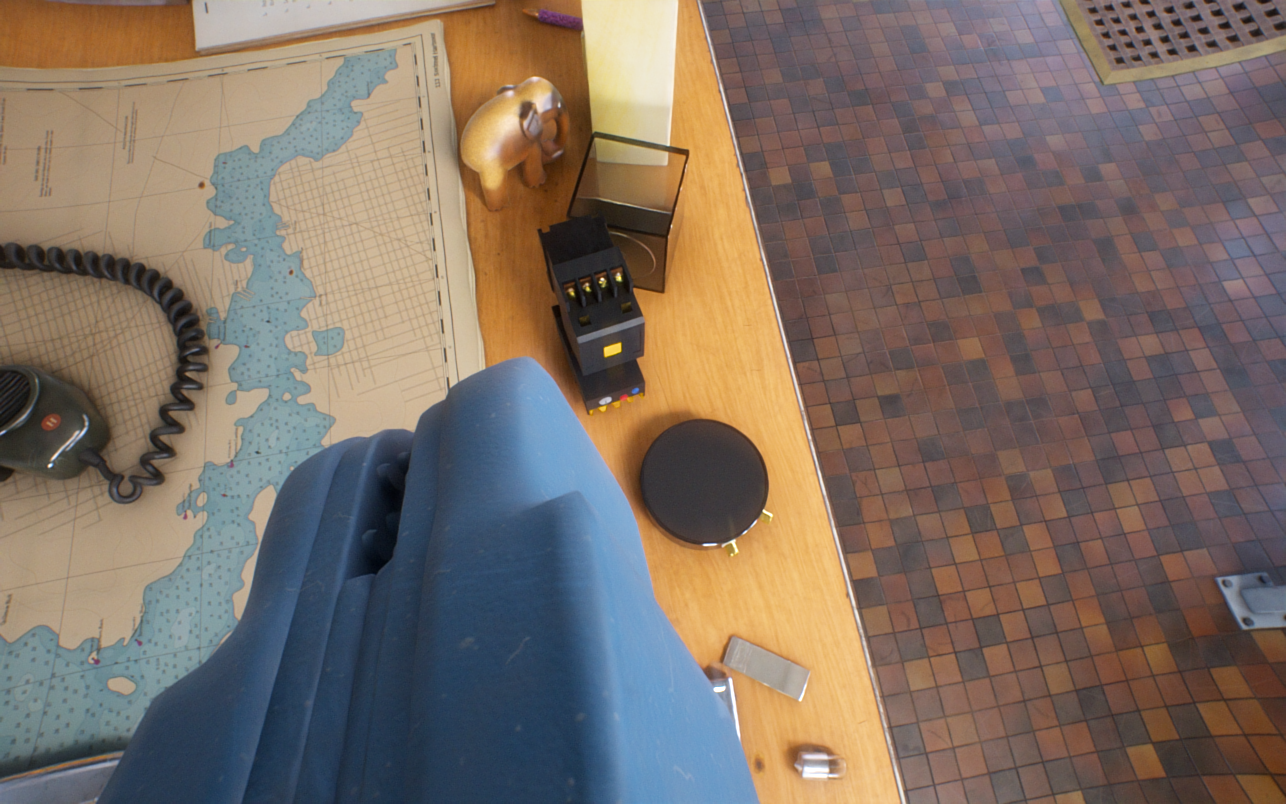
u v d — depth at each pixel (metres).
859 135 1.917
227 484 0.511
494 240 0.595
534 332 0.564
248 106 0.640
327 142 0.625
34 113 0.632
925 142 1.911
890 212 1.825
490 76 0.662
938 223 1.814
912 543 1.510
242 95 0.644
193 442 0.523
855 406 1.625
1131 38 2.051
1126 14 2.085
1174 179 1.877
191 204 0.600
